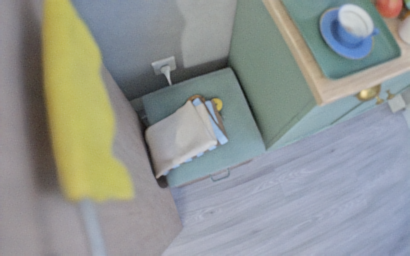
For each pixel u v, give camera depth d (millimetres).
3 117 163
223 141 811
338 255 1059
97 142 238
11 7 206
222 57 1112
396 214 1104
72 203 232
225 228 1110
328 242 1080
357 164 1187
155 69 996
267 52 691
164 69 996
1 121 159
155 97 886
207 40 953
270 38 642
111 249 281
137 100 1189
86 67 243
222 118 853
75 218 226
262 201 1144
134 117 838
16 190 153
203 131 805
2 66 176
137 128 826
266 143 967
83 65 236
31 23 249
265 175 1179
